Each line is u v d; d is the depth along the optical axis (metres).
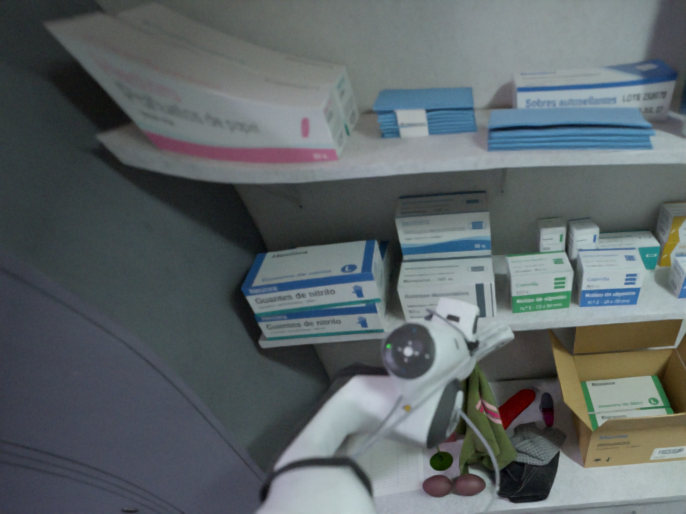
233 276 0.801
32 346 0.597
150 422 0.719
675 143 0.639
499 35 0.709
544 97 0.672
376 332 0.833
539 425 1.216
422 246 0.859
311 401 1.128
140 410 0.694
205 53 0.634
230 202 0.814
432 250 0.868
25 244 0.523
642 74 0.685
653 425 0.966
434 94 0.688
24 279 0.530
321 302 0.770
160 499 0.917
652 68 0.702
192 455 0.802
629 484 1.084
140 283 0.603
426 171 0.613
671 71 0.681
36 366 0.622
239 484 0.896
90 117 0.628
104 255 0.574
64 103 0.611
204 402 0.694
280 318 0.786
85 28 0.575
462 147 0.634
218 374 0.737
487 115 0.748
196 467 0.834
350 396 0.546
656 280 0.939
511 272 0.814
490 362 1.298
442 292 0.808
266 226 0.913
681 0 0.720
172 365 0.631
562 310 0.874
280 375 0.969
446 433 0.567
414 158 0.607
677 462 1.126
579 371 1.212
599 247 0.922
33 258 0.523
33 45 0.617
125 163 0.597
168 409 0.697
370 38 0.705
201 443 0.775
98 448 0.764
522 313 0.870
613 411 1.161
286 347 1.008
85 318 0.563
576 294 0.905
